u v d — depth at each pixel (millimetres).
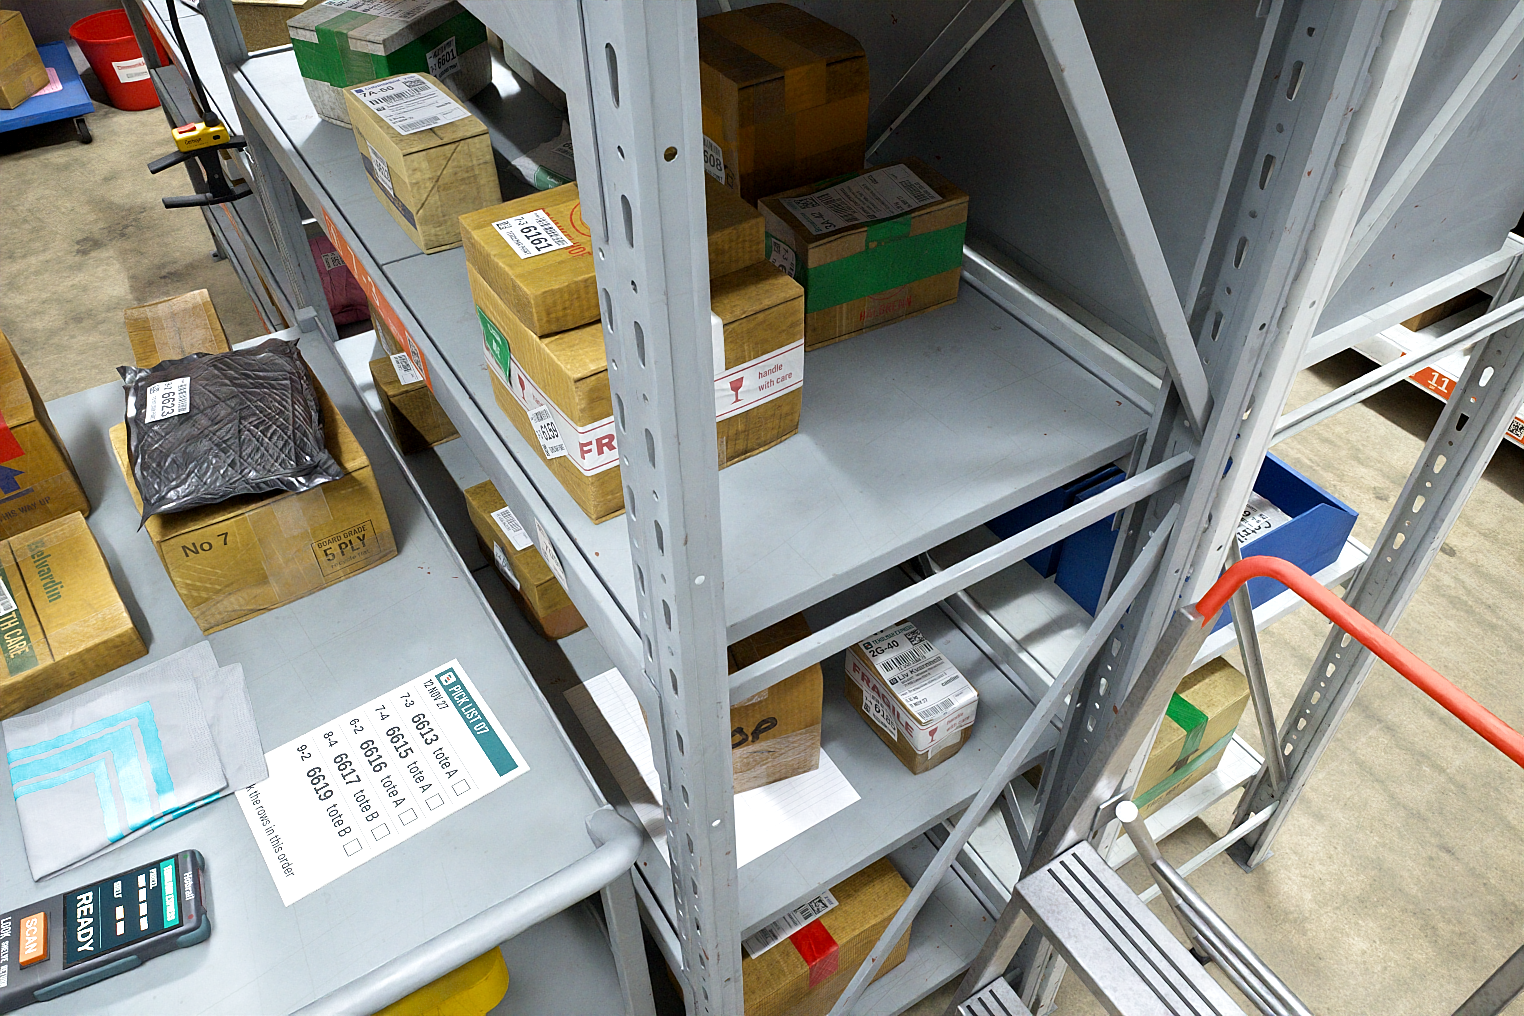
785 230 987
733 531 865
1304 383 2824
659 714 769
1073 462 920
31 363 2912
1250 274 835
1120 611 1014
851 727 1278
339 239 1216
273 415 1041
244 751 982
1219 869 1880
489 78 1446
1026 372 1008
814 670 1119
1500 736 793
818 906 1432
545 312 788
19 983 816
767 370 874
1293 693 2138
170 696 1023
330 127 1366
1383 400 2774
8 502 1131
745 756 1177
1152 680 1008
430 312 1080
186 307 1283
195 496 988
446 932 767
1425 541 1365
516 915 774
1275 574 913
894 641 1240
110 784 958
